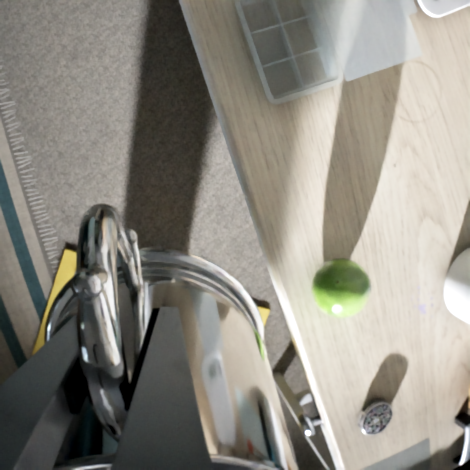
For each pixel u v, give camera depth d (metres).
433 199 0.493
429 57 0.513
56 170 1.192
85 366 0.085
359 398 0.455
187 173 1.233
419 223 0.488
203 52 0.483
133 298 0.167
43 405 0.076
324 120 0.489
